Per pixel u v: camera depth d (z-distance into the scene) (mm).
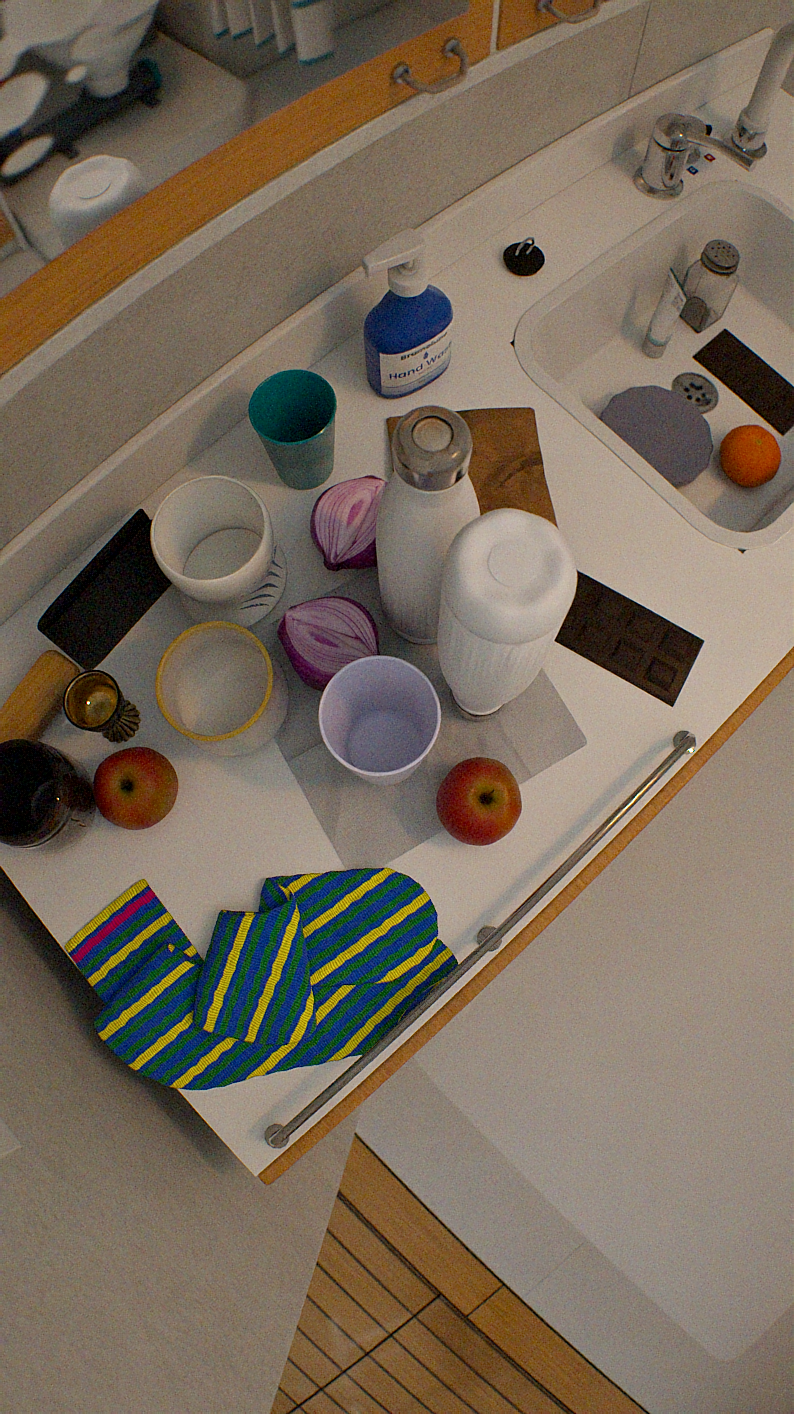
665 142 737
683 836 1510
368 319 669
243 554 699
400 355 680
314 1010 617
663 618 693
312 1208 751
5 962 613
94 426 619
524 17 384
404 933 635
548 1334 1310
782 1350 1287
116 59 258
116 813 610
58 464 621
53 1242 383
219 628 609
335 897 644
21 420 556
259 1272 549
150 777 613
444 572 445
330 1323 1319
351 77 349
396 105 388
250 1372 423
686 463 827
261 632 694
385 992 628
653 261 827
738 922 1474
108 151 292
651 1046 1427
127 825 620
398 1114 1407
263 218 573
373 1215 1366
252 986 613
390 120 392
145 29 255
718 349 888
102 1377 320
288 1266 597
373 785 665
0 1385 264
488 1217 1364
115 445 655
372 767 663
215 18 271
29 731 644
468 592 430
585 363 883
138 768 612
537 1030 1436
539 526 435
